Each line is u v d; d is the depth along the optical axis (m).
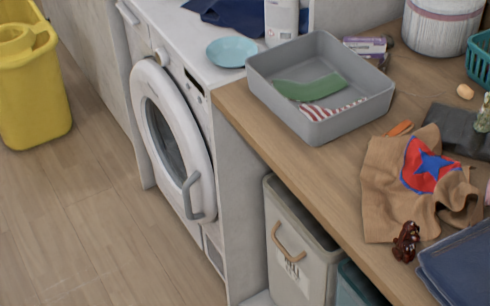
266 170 1.600
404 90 1.315
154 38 1.639
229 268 1.777
